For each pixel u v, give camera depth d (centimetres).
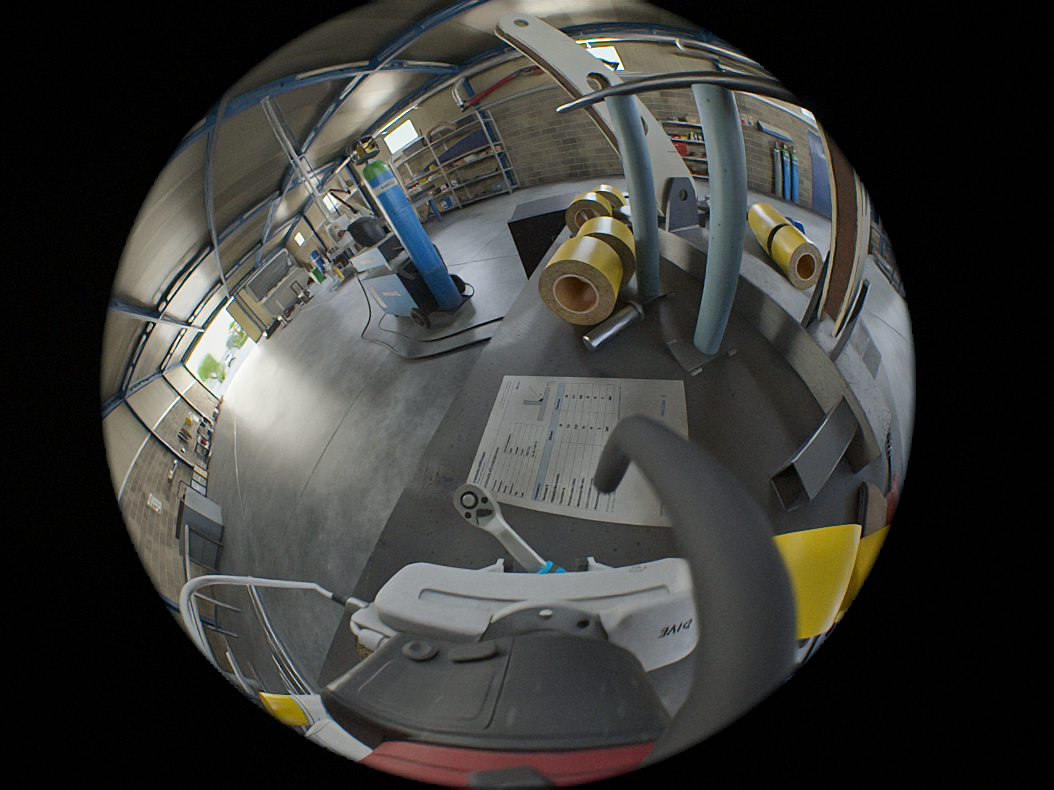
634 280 49.2
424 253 167.1
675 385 32.0
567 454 32.2
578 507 27.5
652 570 11.5
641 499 25.2
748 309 31.1
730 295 22.8
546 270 39.5
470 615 8.8
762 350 28.2
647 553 21.1
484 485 33.4
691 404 29.4
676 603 6.6
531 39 11.4
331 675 14.1
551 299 44.4
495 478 33.5
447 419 43.1
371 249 171.3
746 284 29.1
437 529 31.3
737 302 33.4
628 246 39.2
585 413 34.9
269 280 606.3
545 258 67.8
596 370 38.7
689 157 289.4
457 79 286.5
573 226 65.9
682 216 41.1
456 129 423.9
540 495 30.0
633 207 31.4
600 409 34.4
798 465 13.5
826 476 10.1
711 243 20.3
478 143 475.8
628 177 27.4
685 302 40.5
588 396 36.4
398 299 212.1
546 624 7.9
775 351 26.8
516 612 8.3
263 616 70.4
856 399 9.0
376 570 29.0
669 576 10.1
